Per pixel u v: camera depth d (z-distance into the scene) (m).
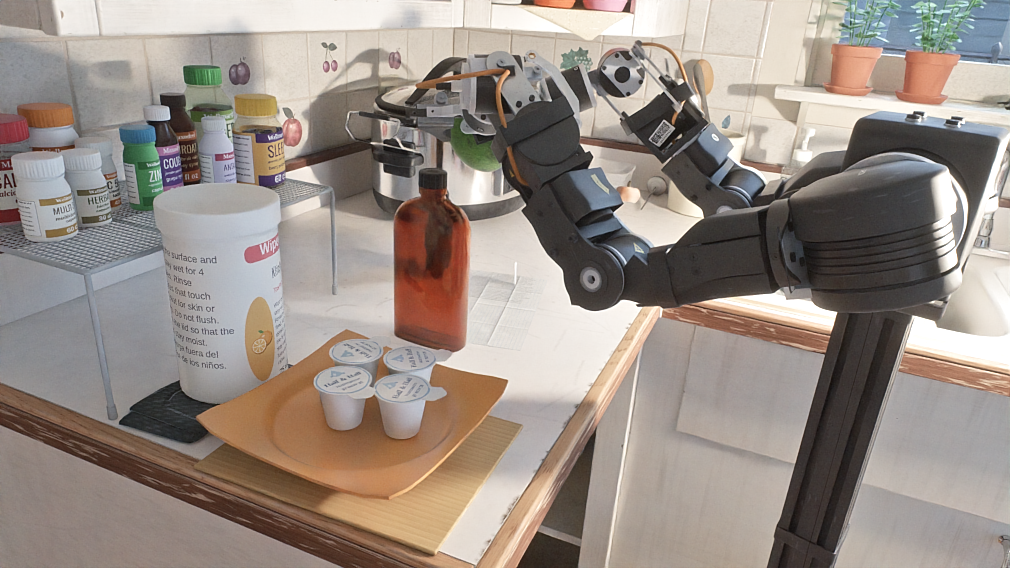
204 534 0.659
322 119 1.295
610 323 0.931
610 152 1.610
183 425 0.640
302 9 0.751
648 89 1.549
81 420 0.652
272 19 0.714
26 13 0.524
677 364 1.104
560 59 1.604
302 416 0.652
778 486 1.106
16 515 0.794
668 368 1.113
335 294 0.951
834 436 0.697
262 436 0.600
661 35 1.280
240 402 0.638
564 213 0.614
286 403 0.668
